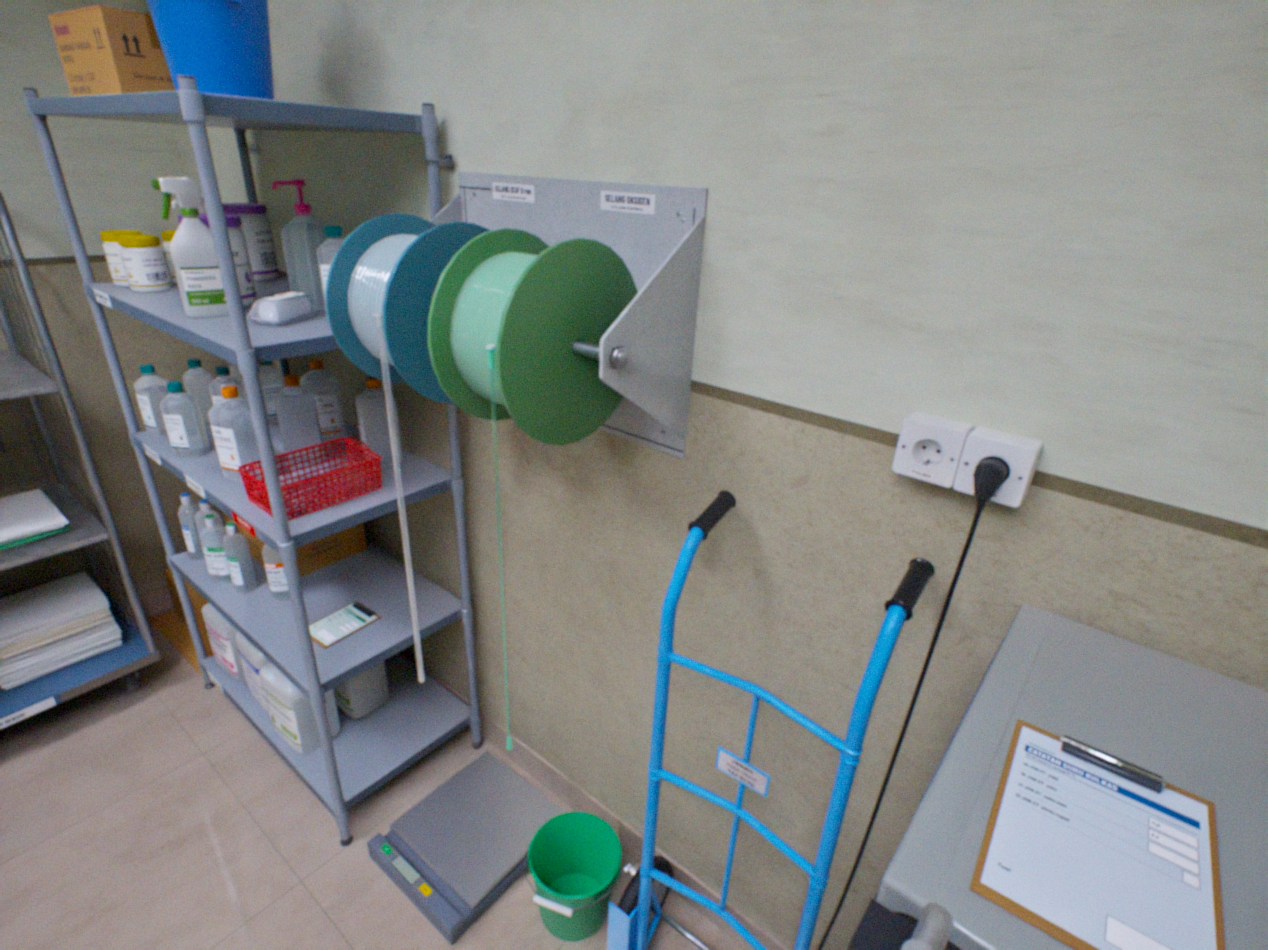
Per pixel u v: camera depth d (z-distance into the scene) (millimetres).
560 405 1046
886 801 1187
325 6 1503
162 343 2355
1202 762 661
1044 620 861
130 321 2265
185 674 2318
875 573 1061
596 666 1621
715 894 1590
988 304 844
